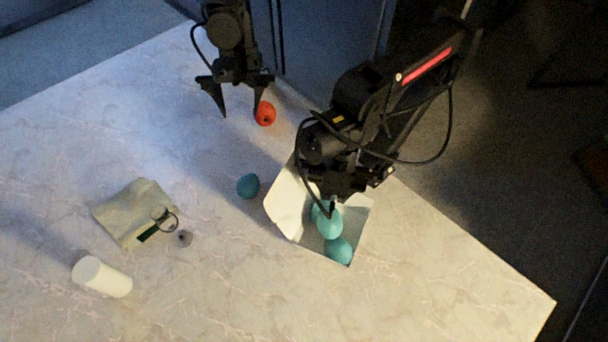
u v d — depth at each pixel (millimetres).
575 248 1510
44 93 1041
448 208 1621
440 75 615
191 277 730
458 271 736
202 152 915
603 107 1983
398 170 1742
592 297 1280
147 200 812
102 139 941
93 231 790
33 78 2129
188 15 2463
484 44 2307
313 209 766
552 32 2380
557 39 2336
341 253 700
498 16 2484
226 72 598
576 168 1746
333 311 692
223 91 1044
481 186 1688
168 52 1148
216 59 621
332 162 575
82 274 600
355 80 479
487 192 1669
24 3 2310
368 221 802
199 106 1009
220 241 775
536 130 1887
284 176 668
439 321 681
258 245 770
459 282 724
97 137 945
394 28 1237
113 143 933
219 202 831
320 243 772
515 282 723
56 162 898
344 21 1356
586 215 1599
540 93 2047
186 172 880
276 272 736
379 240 776
